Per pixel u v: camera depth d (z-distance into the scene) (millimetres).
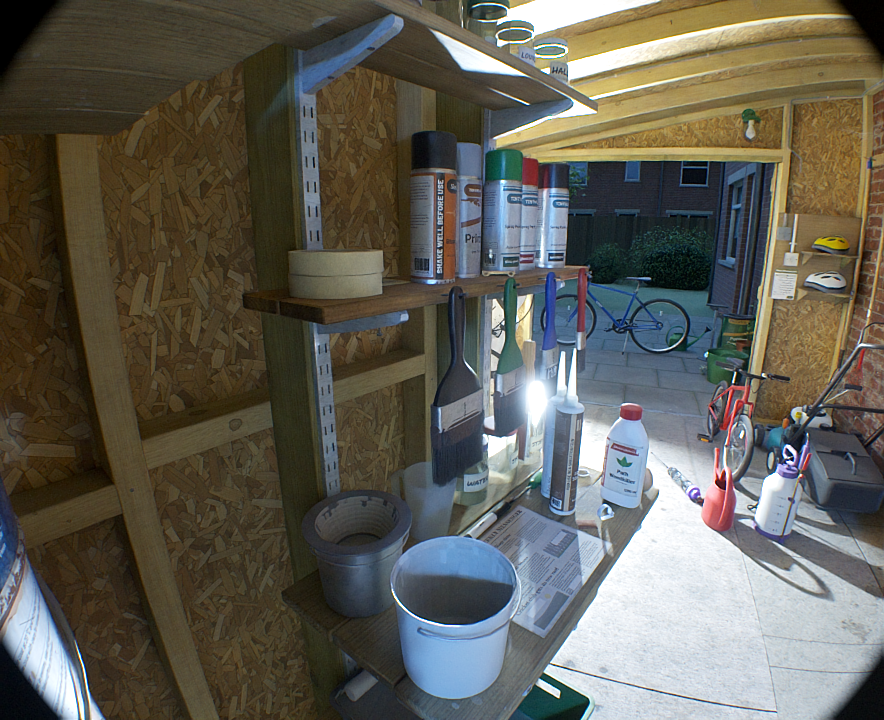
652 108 2765
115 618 665
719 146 2997
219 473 783
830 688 1228
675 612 1656
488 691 514
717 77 2521
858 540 1955
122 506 594
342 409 980
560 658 1487
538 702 1247
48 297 545
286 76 558
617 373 4583
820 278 2728
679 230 12089
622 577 1859
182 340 698
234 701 868
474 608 612
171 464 713
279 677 956
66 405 582
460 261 712
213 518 786
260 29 209
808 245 2862
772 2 1482
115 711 668
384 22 461
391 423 1108
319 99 807
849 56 2132
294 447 733
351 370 922
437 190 606
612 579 1850
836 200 2790
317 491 717
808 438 1864
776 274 2975
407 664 524
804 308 3035
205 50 229
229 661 849
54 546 586
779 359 3179
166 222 648
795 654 1403
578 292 864
